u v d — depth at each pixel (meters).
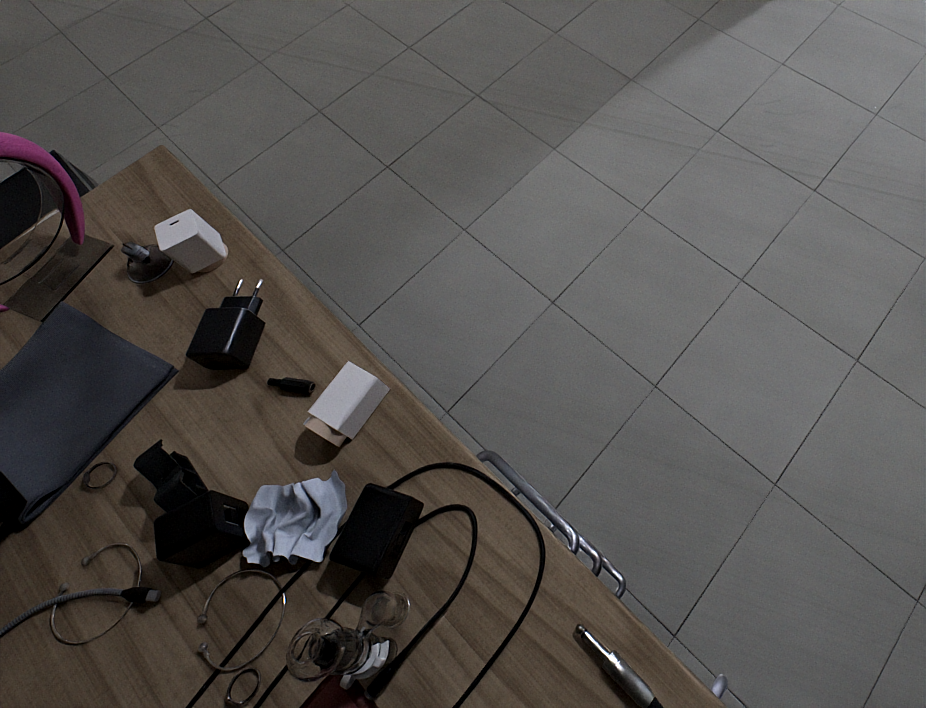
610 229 1.720
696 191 1.781
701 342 1.547
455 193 1.792
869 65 2.023
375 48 2.105
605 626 0.518
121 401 0.618
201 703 0.496
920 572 1.283
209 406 0.619
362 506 0.539
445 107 1.962
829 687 1.187
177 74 2.059
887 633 1.230
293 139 1.907
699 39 2.100
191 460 0.593
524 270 1.660
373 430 0.604
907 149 1.845
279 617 0.526
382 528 0.529
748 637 1.230
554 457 1.412
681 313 1.588
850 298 1.601
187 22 2.189
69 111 1.982
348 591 0.532
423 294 1.629
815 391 1.479
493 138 1.894
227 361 0.618
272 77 2.044
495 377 1.510
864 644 1.221
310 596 0.533
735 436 1.429
